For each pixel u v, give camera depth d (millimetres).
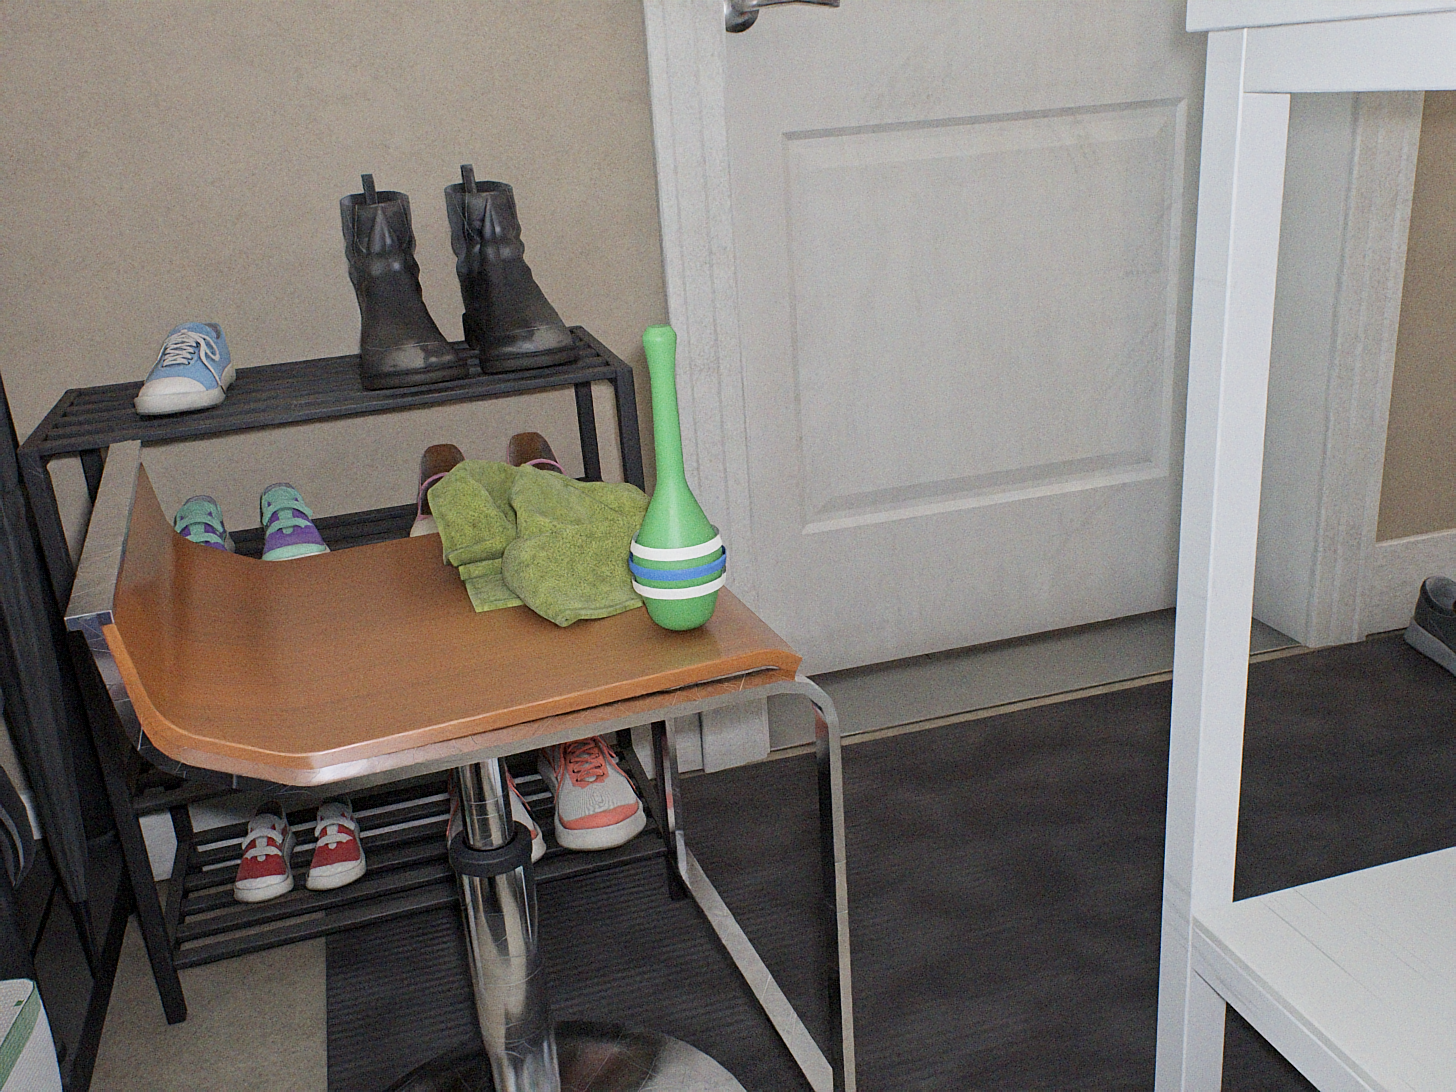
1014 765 1742
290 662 880
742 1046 1277
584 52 1487
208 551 1043
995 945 1396
